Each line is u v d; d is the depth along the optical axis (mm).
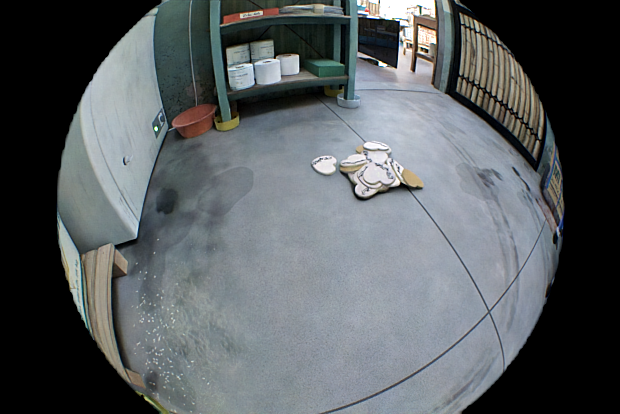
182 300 418
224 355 344
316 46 978
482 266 453
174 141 891
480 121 1145
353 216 581
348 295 441
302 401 285
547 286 301
